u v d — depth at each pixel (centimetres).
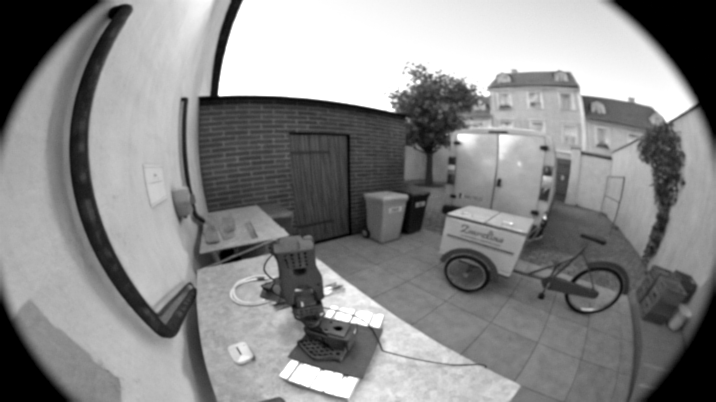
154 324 18.2
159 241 42.8
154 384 9.1
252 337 33.7
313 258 25.2
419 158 1259.5
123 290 14.9
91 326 6.3
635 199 198.4
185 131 80.9
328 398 20.2
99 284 11.9
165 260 43.1
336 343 26.7
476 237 168.1
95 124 11.6
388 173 346.0
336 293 52.5
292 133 240.4
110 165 19.5
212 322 35.8
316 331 28.3
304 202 279.8
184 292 48.4
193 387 17.2
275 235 95.5
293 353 27.3
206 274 56.9
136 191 32.1
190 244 81.7
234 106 177.3
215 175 194.8
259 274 60.5
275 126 215.7
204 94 192.3
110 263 13.7
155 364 13.4
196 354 30.1
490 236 156.8
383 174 340.0
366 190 329.5
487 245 160.4
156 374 11.5
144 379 8.2
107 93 11.2
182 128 79.0
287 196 256.4
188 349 28.2
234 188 213.1
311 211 290.6
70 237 8.4
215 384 18.5
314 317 30.1
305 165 262.9
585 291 97.5
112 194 20.8
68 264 6.9
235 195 216.3
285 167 242.2
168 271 42.4
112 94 12.9
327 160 279.2
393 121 316.1
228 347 27.9
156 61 24.2
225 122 179.5
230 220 120.1
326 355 26.1
